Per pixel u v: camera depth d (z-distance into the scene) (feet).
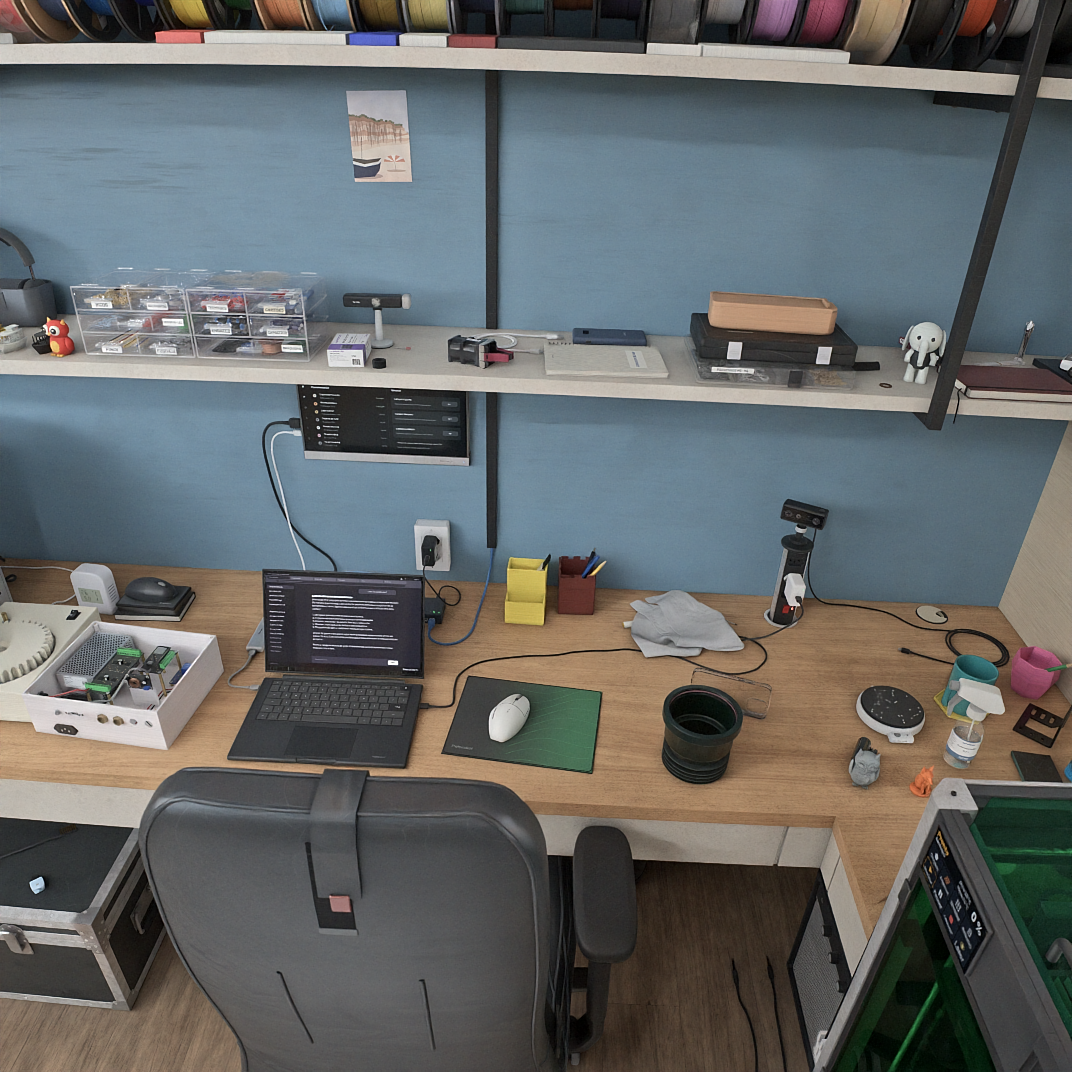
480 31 4.369
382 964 2.484
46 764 4.486
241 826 2.192
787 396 4.383
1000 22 3.552
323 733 4.726
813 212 4.774
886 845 4.193
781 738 4.861
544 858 2.360
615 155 4.665
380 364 4.456
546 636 5.666
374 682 5.131
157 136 4.705
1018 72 3.553
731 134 4.579
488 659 5.409
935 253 4.858
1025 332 4.939
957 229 4.781
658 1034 5.772
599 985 4.216
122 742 4.641
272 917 2.363
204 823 2.201
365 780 2.289
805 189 4.711
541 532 5.990
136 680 4.777
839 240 4.848
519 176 4.746
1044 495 5.614
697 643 5.520
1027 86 3.502
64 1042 5.548
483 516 5.942
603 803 4.394
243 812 2.190
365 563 6.198
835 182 4.683
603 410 5.479
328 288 5.133
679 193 4.756
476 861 2.246
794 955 6.078
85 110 4.642
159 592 5.637
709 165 4.669
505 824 2.227
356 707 4.922
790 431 5.497
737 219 4.815
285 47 3.626
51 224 4.987
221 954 2.544
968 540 5.869
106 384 5.530
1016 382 4.478
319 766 4.558
